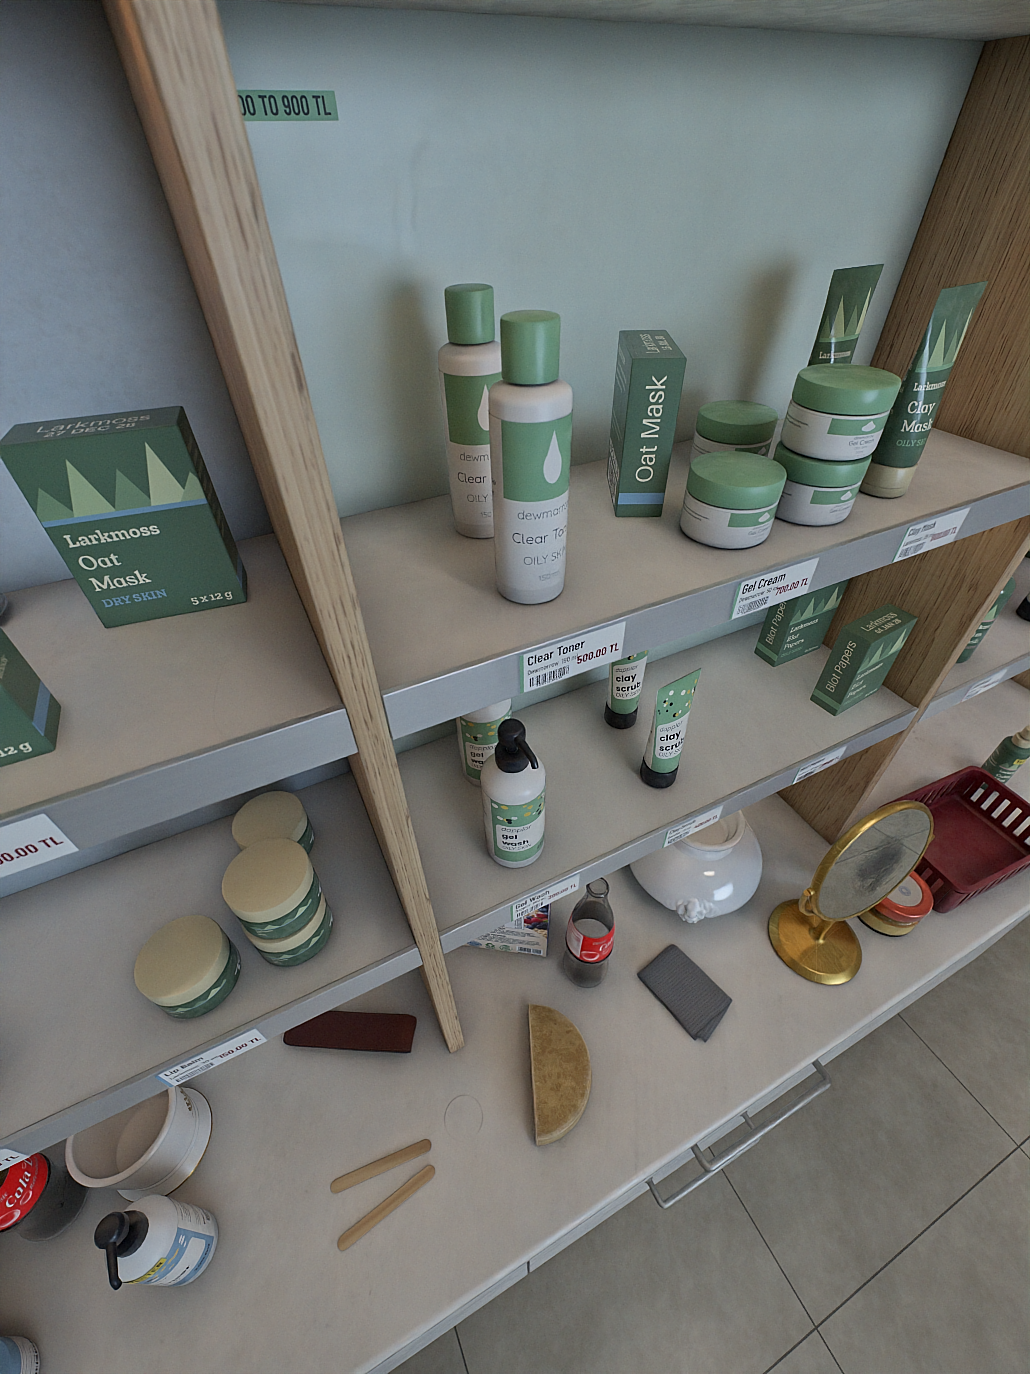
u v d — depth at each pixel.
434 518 0.465
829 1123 1.295
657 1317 1.085
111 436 0.300
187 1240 0.534
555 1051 0.681
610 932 0.676
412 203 0.367
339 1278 0.567
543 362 0.285
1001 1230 1.162
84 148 0.295
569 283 0.439
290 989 0.479
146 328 0.347
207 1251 0.568
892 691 0.726
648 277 0.463
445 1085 0.683
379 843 0.564
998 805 0.905
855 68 0.437
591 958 0.694
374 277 0.382
